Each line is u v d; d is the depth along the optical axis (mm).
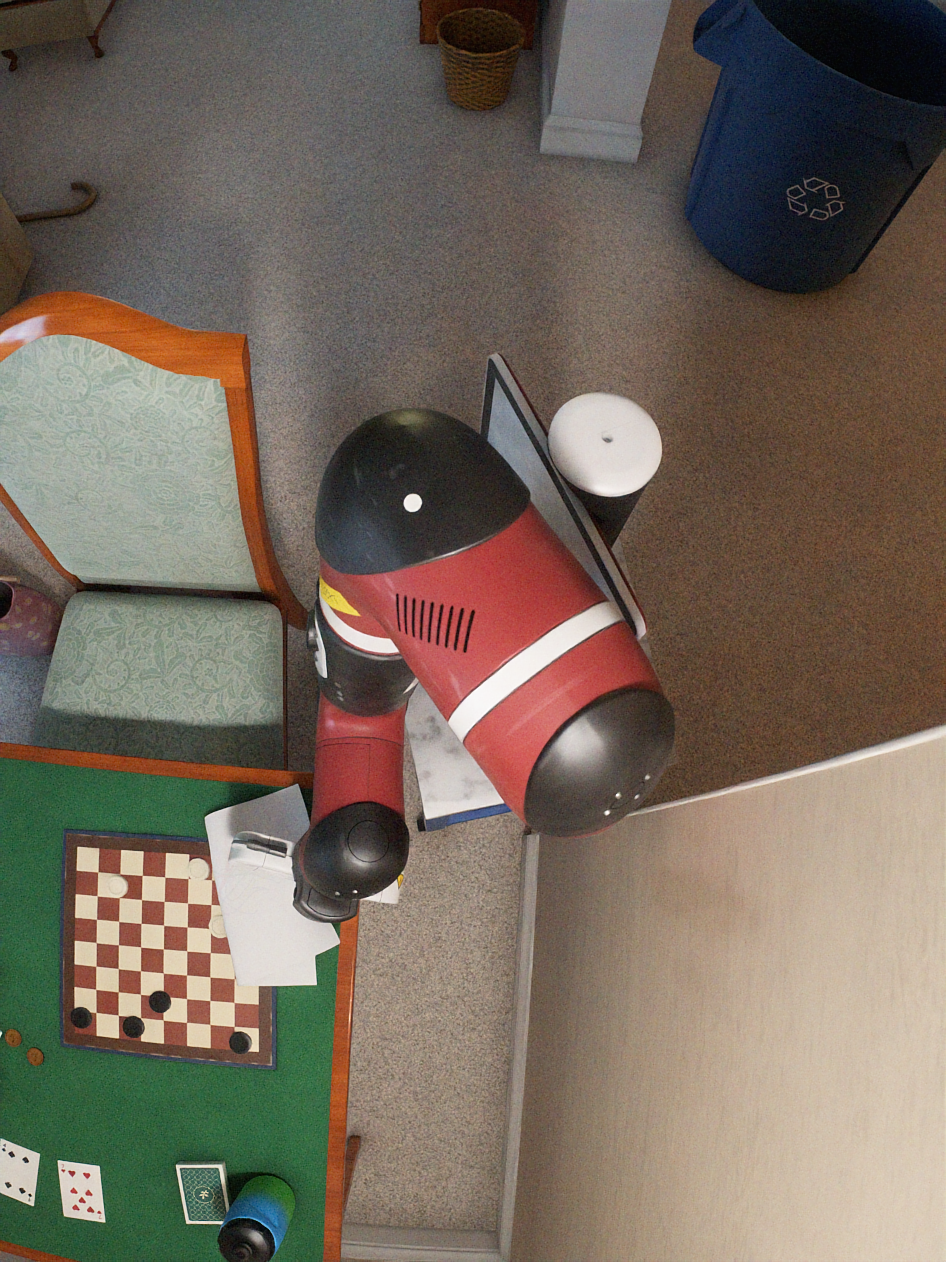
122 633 1328
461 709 407
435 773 1131
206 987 1013
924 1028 285
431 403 2002
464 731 413
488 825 1761
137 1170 948
